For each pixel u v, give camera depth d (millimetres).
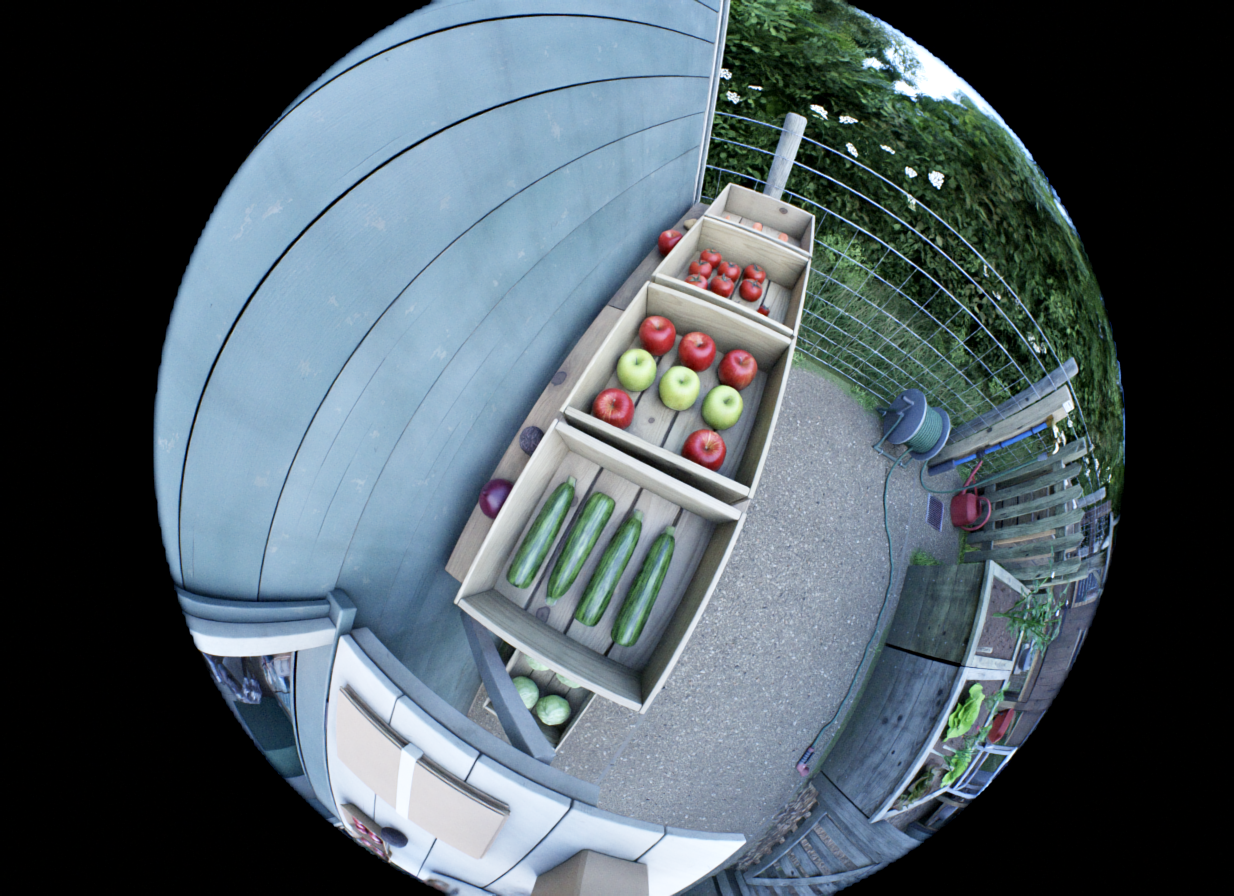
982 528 1056
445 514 432
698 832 137
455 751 160
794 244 752
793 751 818
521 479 383
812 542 1185
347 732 125
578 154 300
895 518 1211
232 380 71
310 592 179
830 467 1302
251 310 71
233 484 84
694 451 449
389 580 324
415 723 166
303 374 141
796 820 600
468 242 252
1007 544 849
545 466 441
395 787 106
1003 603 530
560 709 846
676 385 484
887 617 1037
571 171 317
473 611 321
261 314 82
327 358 160
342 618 201
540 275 406
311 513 180
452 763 153
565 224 382
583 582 441
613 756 850
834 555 1162
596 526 430
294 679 141
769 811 665
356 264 147
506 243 304
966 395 1459
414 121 101
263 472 117
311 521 181
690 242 609
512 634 319
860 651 990
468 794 129
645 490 492
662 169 538
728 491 399
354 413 212
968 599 637
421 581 409
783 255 586
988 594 547
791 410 1401
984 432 877
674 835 131
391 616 341
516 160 228
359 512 249
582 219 411
